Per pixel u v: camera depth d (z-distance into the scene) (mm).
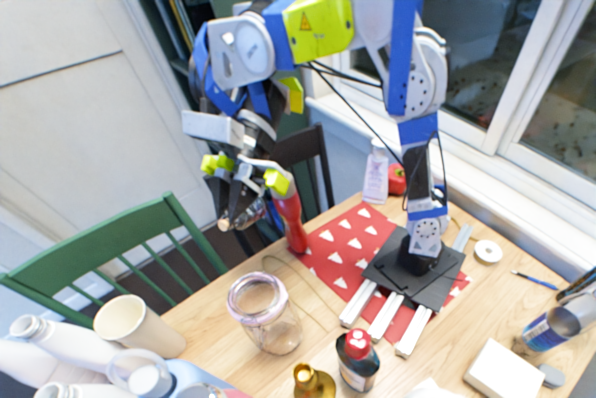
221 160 330
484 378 446
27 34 749
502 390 437
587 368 755
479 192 661
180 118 1182
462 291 580
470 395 480
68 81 876
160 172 1286
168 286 1464
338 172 1041
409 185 343
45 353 355
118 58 921
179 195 1431
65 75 861
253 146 321
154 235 555
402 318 545
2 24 708
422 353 514
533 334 452
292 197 477
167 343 452
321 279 582
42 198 1035
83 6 785
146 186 1285
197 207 1547
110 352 382
